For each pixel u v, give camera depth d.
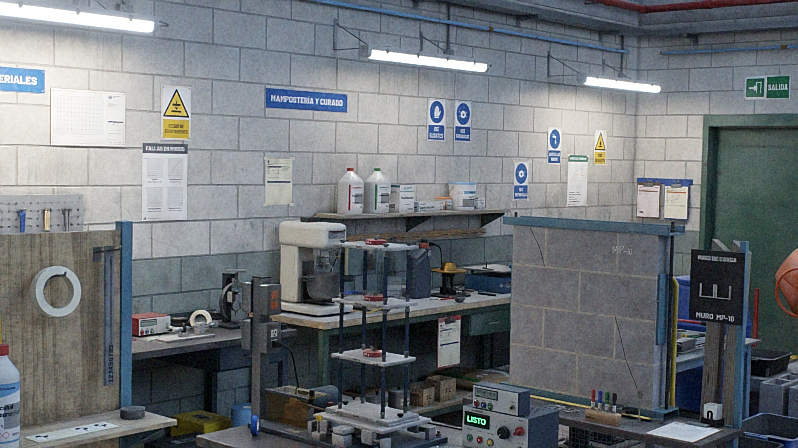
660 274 5.006
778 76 9.009
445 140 7.873
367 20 7.204
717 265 4.910
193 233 6.229
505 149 8.422
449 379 7.135
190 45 6.144
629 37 9.720
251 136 6.512
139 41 5.891
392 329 7.551
